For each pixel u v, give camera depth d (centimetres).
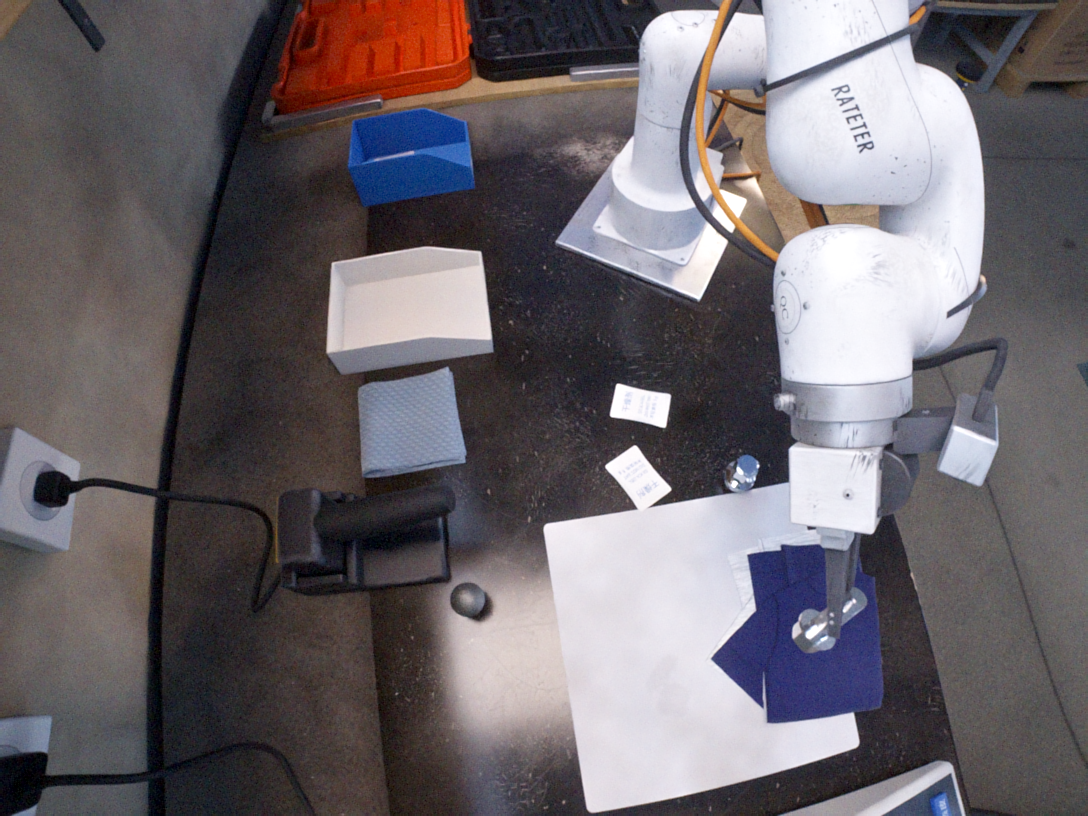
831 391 28.8
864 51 22.5
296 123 83.3
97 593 45.8
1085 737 105.8
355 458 60.2
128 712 45.6
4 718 31.4
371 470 57.7
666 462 59.0
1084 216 182.5
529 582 54.1
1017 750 105.9
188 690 49.3
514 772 46.4
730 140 80.9
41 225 43.4
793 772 45.1
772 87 25.7
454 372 64.4
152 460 59.5
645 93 53.6
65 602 41.3
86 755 38.9
